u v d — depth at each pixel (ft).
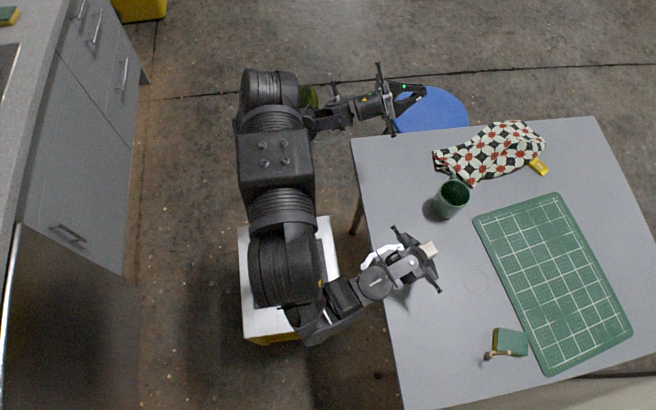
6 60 3.447
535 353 2.975
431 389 2.861
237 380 4.950
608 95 7.386
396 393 4.939
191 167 6.340
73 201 4.053
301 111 2.750
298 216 1.764
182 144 6.532
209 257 5.678
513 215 3.517
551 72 7.581
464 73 7.456
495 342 2.991
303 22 7.940
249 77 2.060
